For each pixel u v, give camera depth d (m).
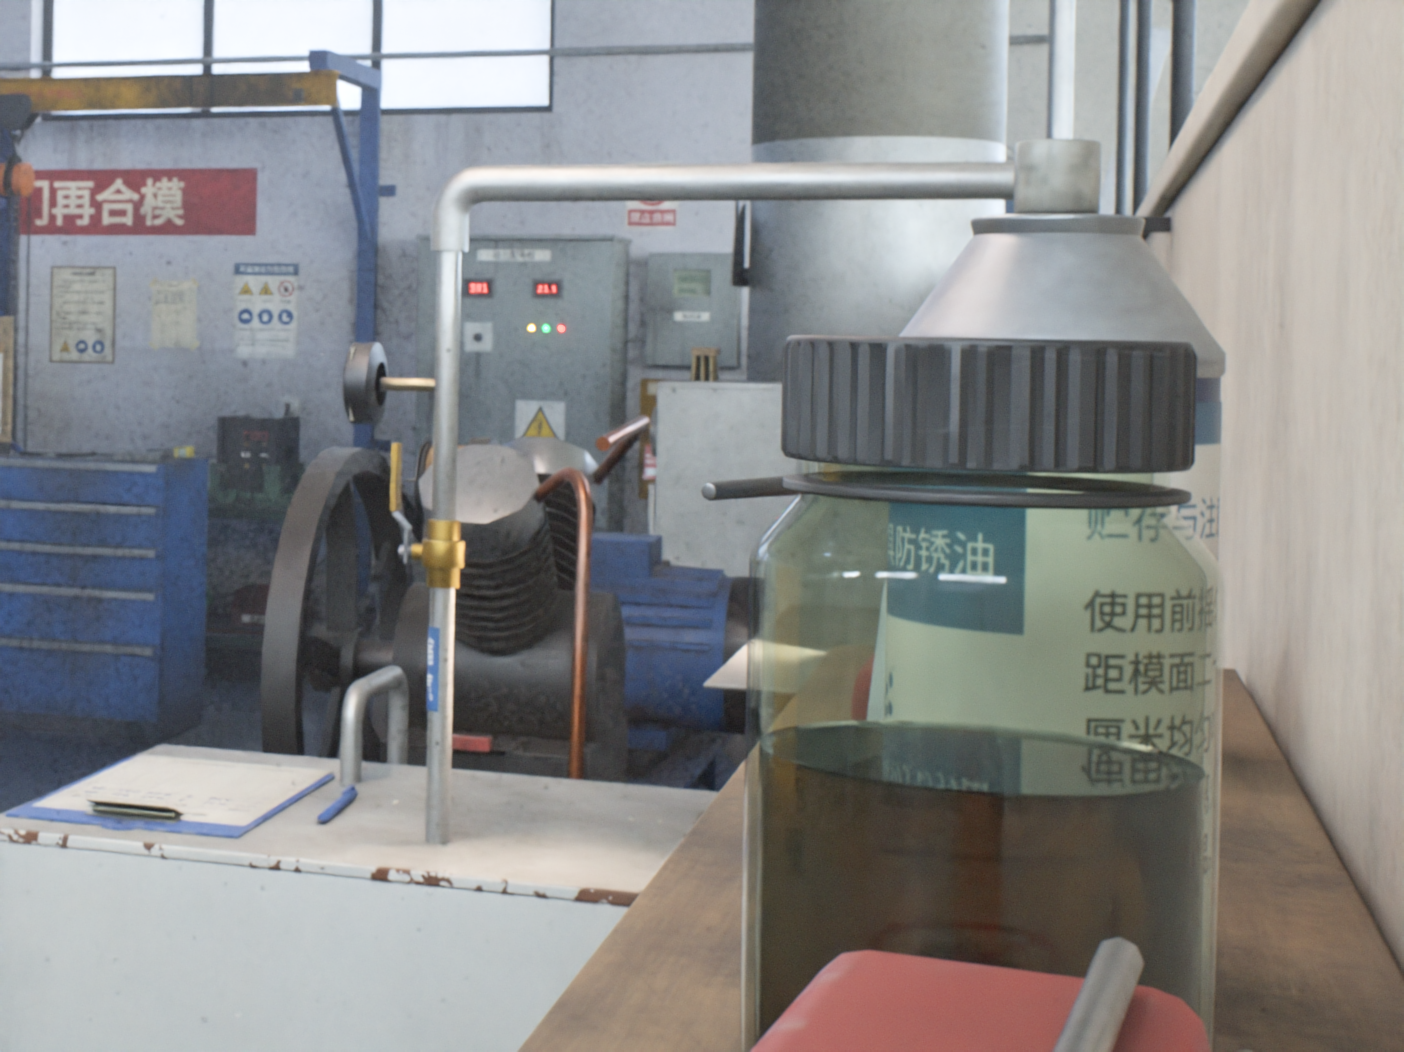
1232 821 0.808
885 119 4.434
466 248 2.098
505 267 9.608
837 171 1.969
